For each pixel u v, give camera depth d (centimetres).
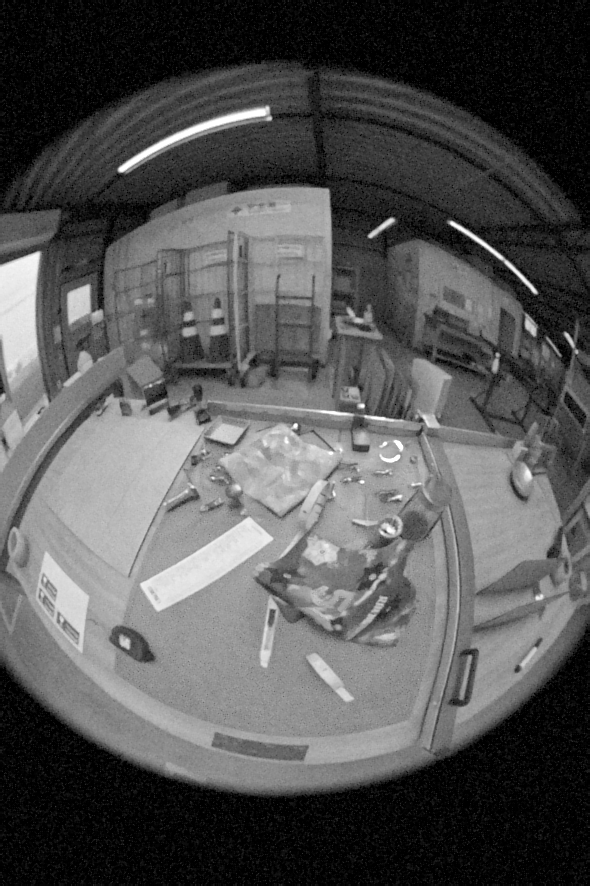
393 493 40.5
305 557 31.4
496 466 44.0
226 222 179.7
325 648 18.7
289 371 276.5
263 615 24.0
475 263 217.3
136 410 65.2
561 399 115.3
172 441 53.1
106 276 218.4
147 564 28.2
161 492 40.9
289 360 287.9
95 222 103.1
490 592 15.3
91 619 12.0
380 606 19.8
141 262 211.9
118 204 111.6
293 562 31.0
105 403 66.3
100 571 23.4
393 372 156.8
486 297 255.4
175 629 19.3
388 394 170.9
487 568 21.5
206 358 246.1
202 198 152.0
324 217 165.1
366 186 196.3
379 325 553.2
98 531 30.2
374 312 588.7
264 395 231.1
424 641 14.7
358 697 7.8
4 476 15.4
